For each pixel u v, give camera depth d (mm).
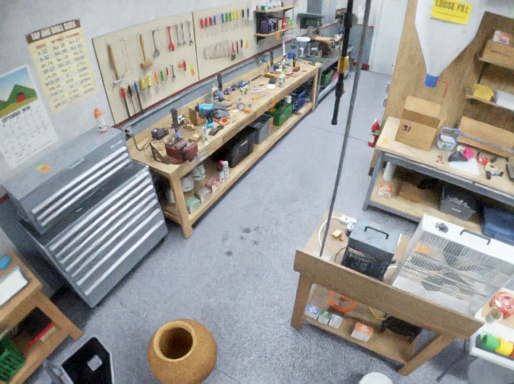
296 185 3659
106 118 2325
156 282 2601
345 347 2154
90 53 1960
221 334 2248
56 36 1671
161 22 2405
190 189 3267
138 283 2584
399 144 2732
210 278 2651
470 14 1749
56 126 1936
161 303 2441
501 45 1996
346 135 1094
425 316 1415
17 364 1704
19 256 1941
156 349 1655
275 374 2008
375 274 1549
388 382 1725
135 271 2683
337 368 2030
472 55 2361
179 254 2852
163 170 2391
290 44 4886
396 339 1972
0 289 1573
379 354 2094
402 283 1510
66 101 1937
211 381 1961
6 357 1735
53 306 1826
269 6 3612
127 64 2279
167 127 2956
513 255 1104
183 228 2899
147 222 2566
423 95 2859
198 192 3105
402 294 1407
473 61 2387
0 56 1397
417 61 2686
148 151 2615
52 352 2015
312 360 2085
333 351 2134
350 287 1586
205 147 2678
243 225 3153
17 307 1518
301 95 4738
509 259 1089
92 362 1997
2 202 1717
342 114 5199
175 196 2605
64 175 1794
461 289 1320
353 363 2053
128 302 2430
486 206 2910
